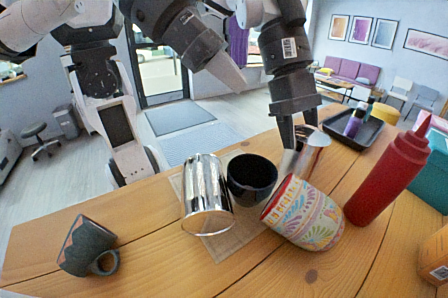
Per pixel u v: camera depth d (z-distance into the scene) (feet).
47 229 0.603
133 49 6.639
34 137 5.141
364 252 0.580
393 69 8.674
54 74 4.807
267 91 11.370
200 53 0.532
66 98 5.502
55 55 4.530
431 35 5.746
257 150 1.305
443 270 0.309
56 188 3.478
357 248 0.604
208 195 0.638
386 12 7.552
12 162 3.755
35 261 0.447
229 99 9.617
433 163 0.680
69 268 0.404
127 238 0.663
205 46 0.518
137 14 0.516
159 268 0.566
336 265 0.556
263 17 0.736
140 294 0.466
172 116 7.443
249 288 0.514
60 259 0.409
